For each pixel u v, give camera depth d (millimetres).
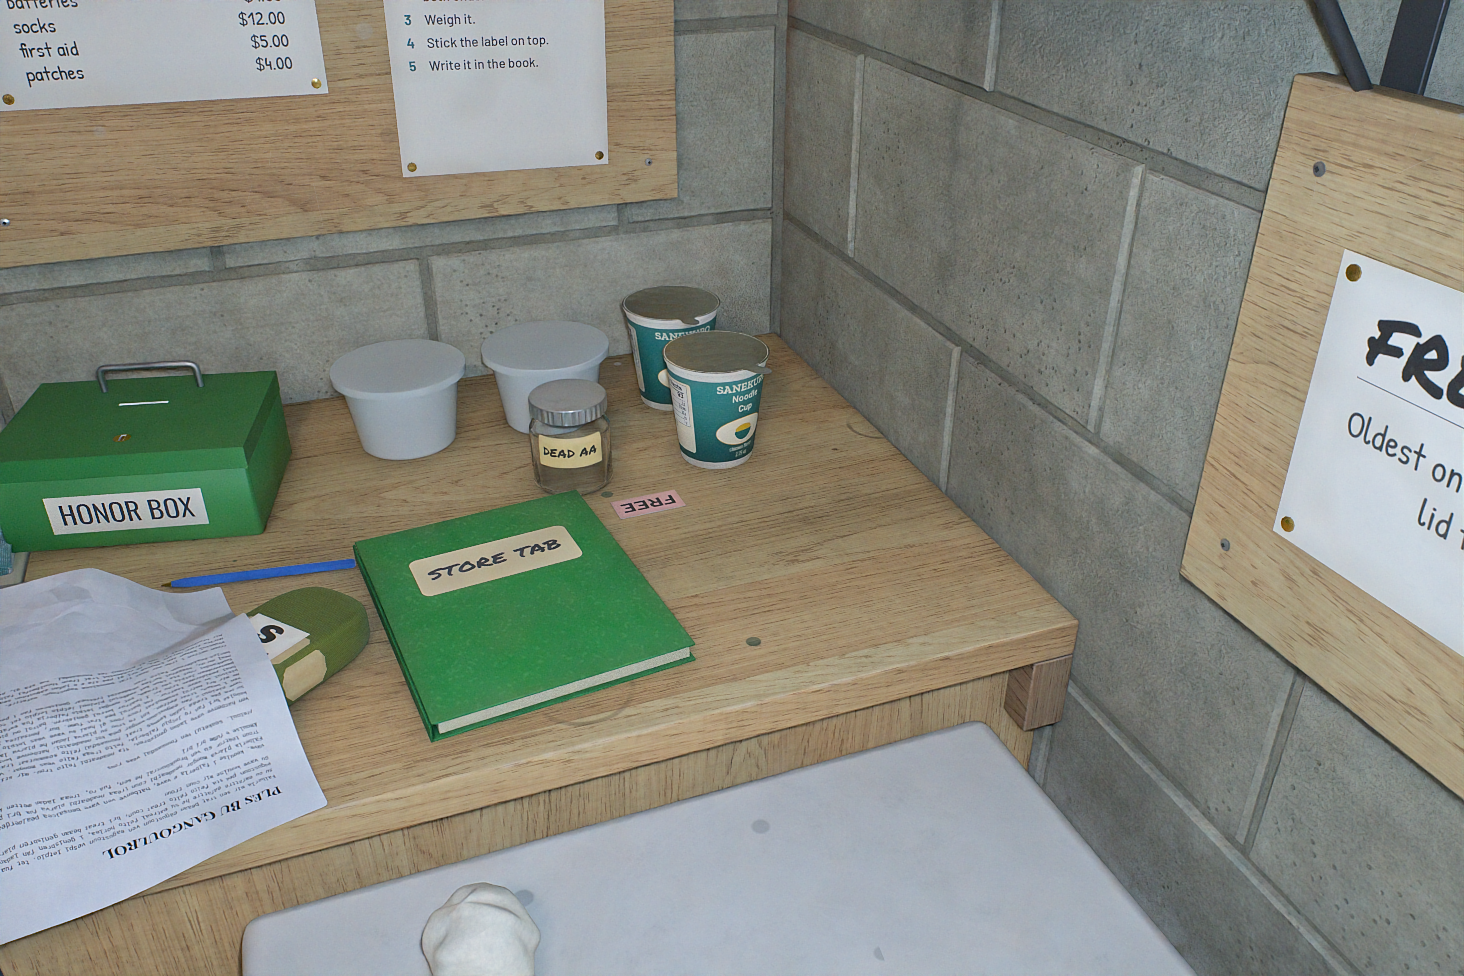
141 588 890
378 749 769
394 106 1083
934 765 830
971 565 959
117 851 690
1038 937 704
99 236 1045
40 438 959
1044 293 873
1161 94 721
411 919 713
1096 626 886
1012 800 801
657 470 1093
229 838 703
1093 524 866
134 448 946
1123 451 818
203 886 753
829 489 1064
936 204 998
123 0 968
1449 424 538
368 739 777
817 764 833
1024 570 953
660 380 1179
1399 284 549
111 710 745
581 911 719
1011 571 951
